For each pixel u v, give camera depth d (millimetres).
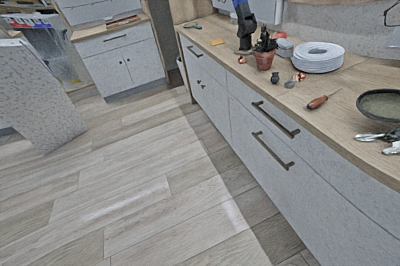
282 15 1098
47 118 1878
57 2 2127
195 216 1248
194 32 1457
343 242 696
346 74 736
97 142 1979
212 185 1388
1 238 1413
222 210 1246
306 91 704
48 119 1886
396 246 548
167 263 1084
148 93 2544
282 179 928
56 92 1854
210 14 1756
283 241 1064
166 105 2261
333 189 639
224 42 1188
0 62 1606
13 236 1400
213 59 1122
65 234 1319
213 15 1722
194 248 1115
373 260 627
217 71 1210
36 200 1576
